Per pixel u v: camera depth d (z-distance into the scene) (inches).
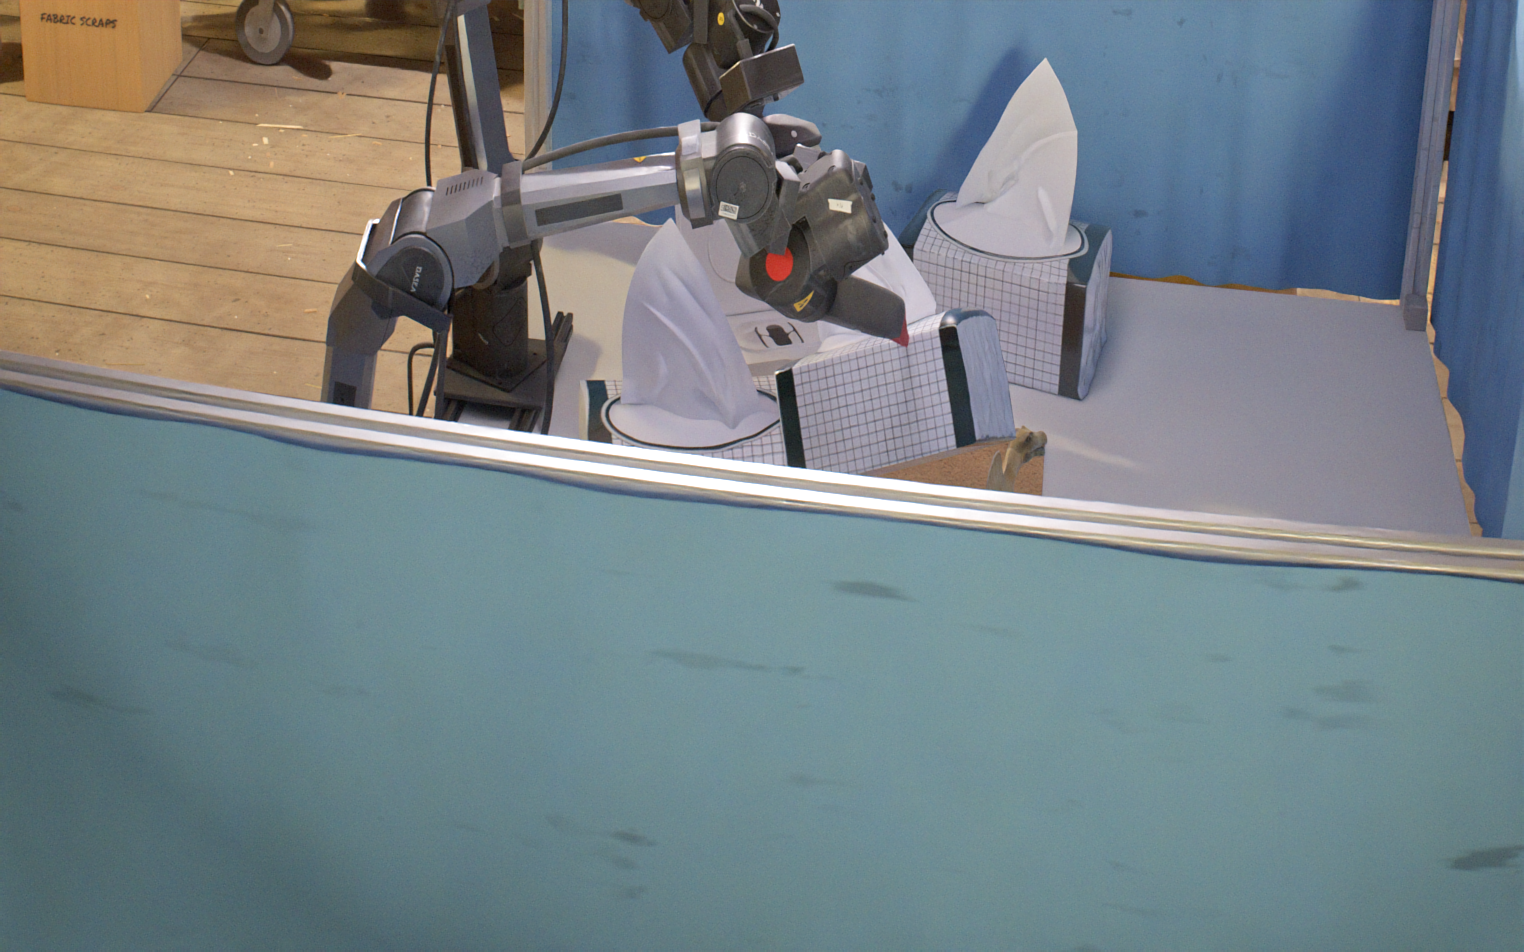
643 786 48.80
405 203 71.29
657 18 87.25
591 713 48.36
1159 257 111.55
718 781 48.72
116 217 179.52
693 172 69.74
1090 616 46.78
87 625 49.35
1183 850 47.97
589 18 111.03
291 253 176.85
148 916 51.53
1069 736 47.61
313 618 48.46
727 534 47.00
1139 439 98.82
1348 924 48.45
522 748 49.00
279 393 158.88
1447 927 48.13
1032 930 49.07
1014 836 48.48
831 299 73.62
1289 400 102.32
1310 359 105.64
